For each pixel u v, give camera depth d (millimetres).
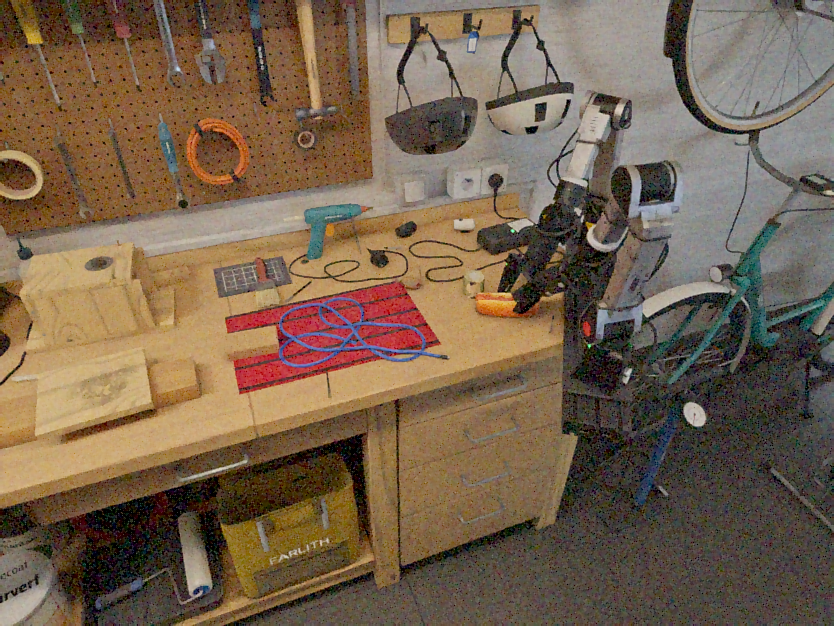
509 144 1683
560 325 1350
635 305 1027
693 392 2233
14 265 1374
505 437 1517
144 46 1192
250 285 1453
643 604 1743
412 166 1609
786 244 2493
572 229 1257
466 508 1656
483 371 1262
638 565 1838
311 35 1245
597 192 1422
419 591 1764
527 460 1625
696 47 1725
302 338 1296
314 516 1445
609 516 1956
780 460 2166
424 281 1482
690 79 1370
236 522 1541
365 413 1262
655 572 1821
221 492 1442
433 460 1458
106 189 1327
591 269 1098
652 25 1626
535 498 1773
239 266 1519
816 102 2049
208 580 1515
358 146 1490
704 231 2239
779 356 2175
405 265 1538
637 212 896
